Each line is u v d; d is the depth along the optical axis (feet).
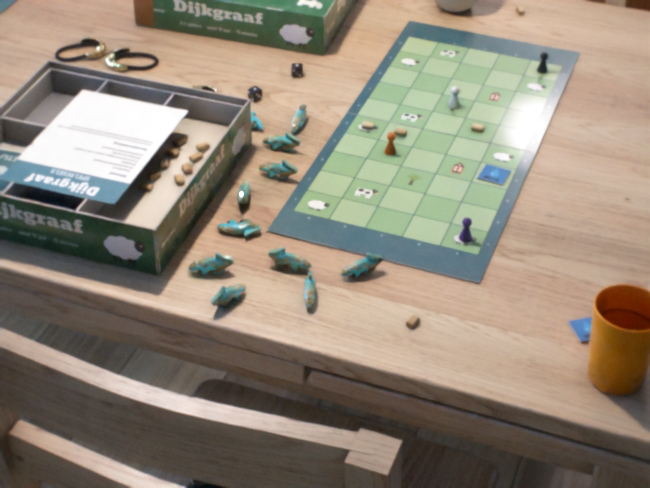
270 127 5.397
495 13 6.243
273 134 5.355
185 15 5.973
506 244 4.776
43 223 4.630
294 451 3.138
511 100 5.583
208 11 5.921
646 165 5.207
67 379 3.288
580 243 4.787
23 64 5.786
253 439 3.153
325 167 5.151
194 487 5.040
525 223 4.882
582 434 4.067
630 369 4.053
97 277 4.588
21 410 3.486
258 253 4.712
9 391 3.460
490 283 4.592
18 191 4.783
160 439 3.263
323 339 4.341
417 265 4.656
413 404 4.269
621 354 4.010
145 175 4.964
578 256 4.724
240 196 4.881
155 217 4.748
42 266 4.634
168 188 4.897
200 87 5.576
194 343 4.490
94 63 5.803
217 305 4.423
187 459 3.276
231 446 3.193
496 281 4.601
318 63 5.833
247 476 3.249
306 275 4.614
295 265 4.608
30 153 4.882
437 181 5.084
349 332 4.371
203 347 4.486
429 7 6.284
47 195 4.850
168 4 5.963
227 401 5.437
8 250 4.706
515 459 7.170
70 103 5.175
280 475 3.210
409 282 4.590
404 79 5.714
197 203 4.820
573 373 4.226
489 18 6.201
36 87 5.310
